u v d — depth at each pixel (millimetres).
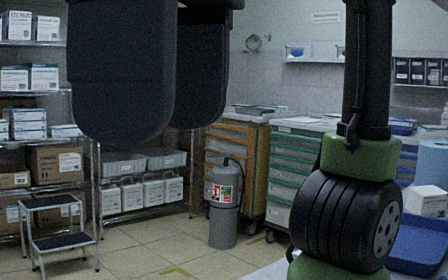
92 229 3092
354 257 257
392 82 2451
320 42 3086
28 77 2569
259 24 3600
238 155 3084
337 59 2884
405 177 2048
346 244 261
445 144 1170
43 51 2976
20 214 2409
